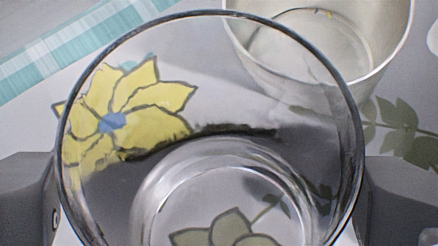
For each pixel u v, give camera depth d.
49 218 0.211
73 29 0.359
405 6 0.297
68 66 0.352
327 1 0.346
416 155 0.335
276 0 0.342
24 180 0.204
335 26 0.351
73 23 0.362
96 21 0.360
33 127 0.344
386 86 0.344
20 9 0.468
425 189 0.202
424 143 0.337
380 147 0.337
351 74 0.344
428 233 0.157
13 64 0.356
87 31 0.358
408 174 0.212
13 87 0.352
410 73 0.345
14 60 0.358
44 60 0.355
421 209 0.196
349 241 0.327
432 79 0.344
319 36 0.350
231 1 0.305
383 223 0.204
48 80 0.350
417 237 0.198
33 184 0.202
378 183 0.206
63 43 0.357
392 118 0.340
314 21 0.352
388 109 0.341
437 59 0.346
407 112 0.341
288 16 0.353
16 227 0.201
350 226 0.329
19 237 0.202
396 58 0.347
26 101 0.348
